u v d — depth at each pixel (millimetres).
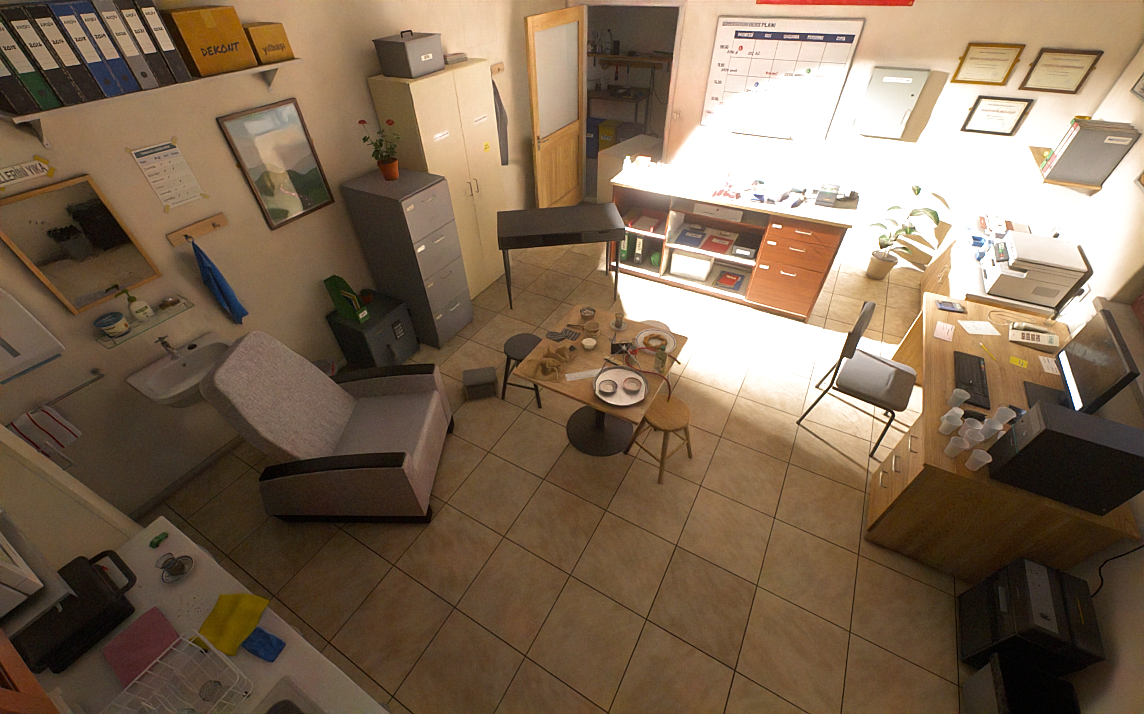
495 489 2892
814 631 2247
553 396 3473
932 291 3856
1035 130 3611
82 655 1448
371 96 3227
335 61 2933
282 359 2567
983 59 3518
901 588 2381
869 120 4005
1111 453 1698
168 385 2598
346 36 2941
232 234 2745
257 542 2680
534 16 4106
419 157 3350
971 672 2103
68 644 1401
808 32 3934
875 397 2756
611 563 2524
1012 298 2991
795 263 3741
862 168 4334
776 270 3857
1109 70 3249
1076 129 2900
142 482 2767
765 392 3435
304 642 1472
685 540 2608
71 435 2324
